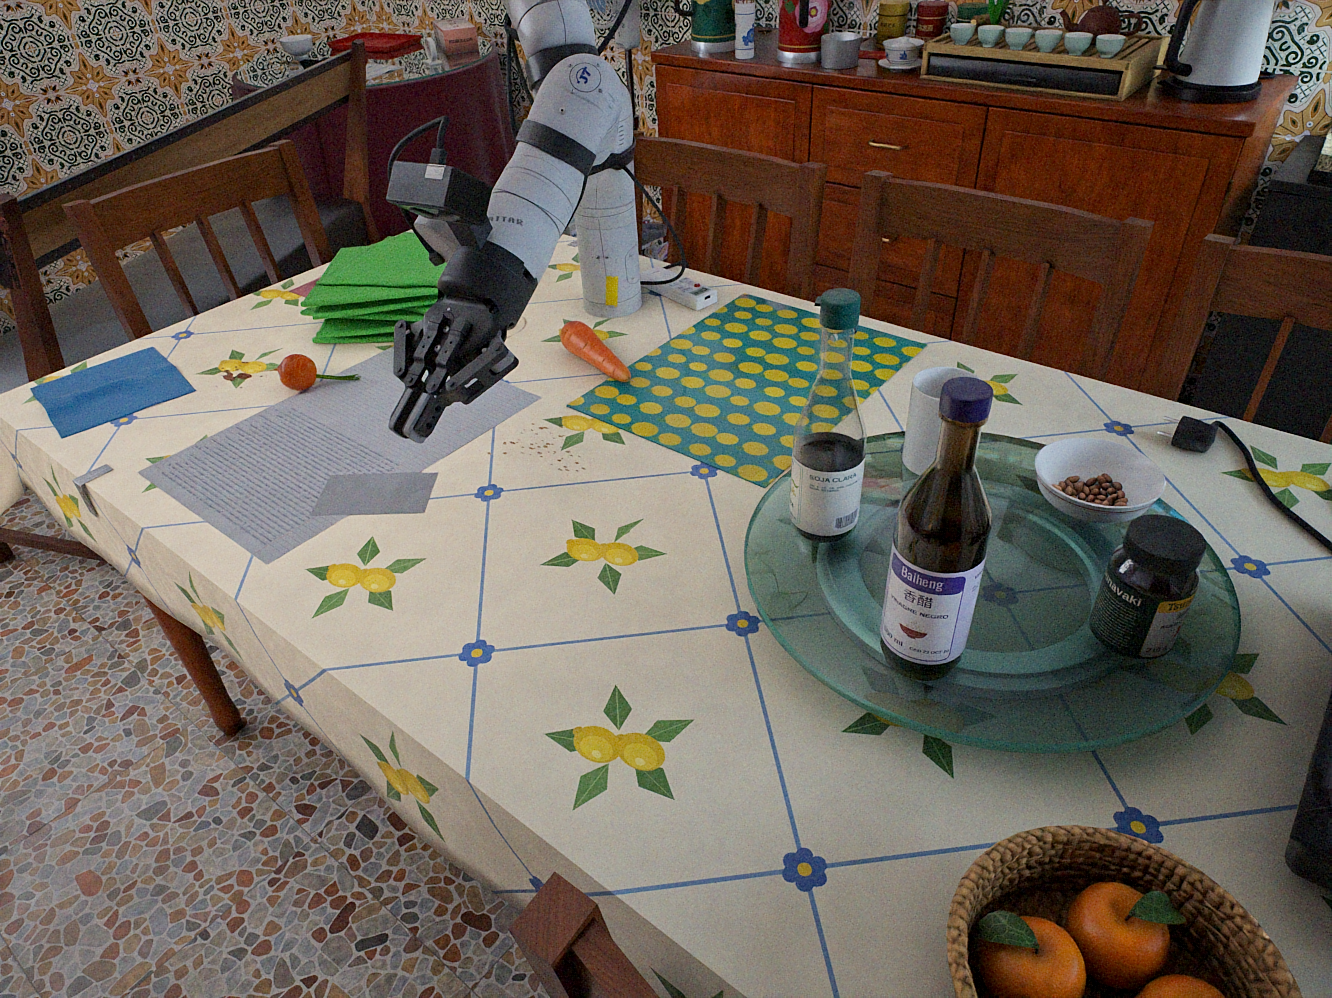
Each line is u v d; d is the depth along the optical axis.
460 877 1.476
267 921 1.433
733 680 0.807
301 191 1.679
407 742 0.786
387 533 1.001
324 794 1.617
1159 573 0.765
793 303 1.410
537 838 0.697
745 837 0.684
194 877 1.500
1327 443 1.097
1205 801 0.689
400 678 0.829
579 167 0.779
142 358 1.369
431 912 1.431
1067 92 1.954
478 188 0.696
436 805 0.804
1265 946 0.540
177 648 1.579
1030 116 1.990
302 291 1.541
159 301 2.196
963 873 0.652
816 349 1.284
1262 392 1.122
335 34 3.781
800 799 0.707
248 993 1.345
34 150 3.103
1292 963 0.592
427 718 0.790
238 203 1.627
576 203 0.802
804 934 0.623
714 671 0.817
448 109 2.954
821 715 0.771
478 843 0.780
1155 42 1.976
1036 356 2.257
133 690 1.839
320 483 1.083
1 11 2.902
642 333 1.354
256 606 0.917
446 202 0.673
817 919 0.631
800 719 0.769
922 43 2.176
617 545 0.965
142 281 2.278
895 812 0.694
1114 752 0.727
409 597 0.916
